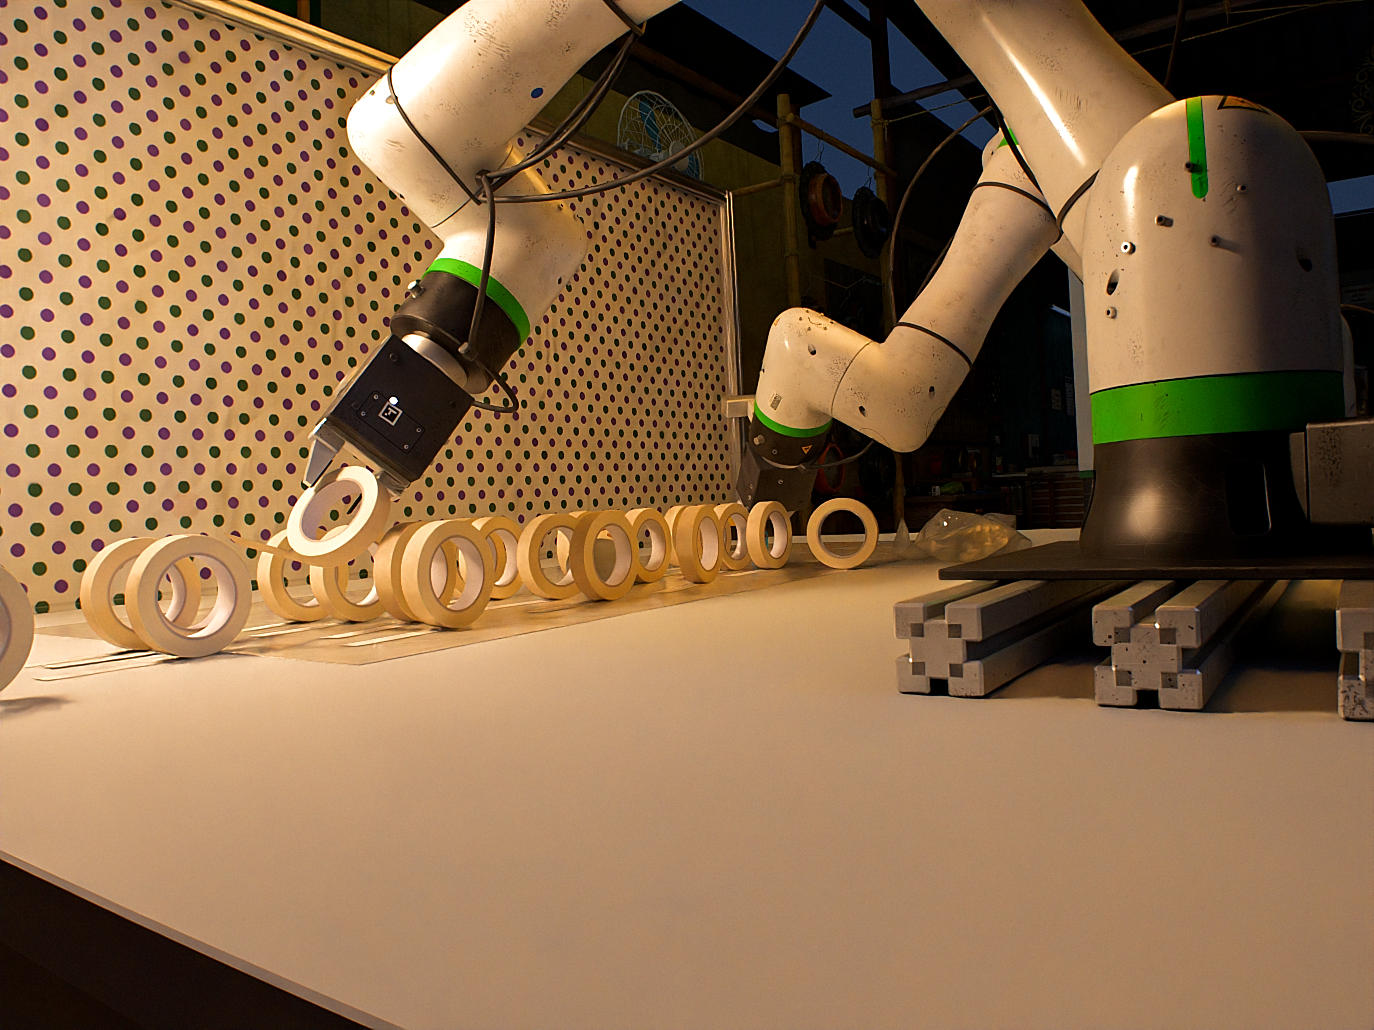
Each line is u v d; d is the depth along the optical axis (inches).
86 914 9.52
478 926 8.47
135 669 25.02
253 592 51.58
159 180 49.32
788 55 26.02
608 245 78.67
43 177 44.73
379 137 31.68
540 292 34.30
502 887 9.35
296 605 34.31
